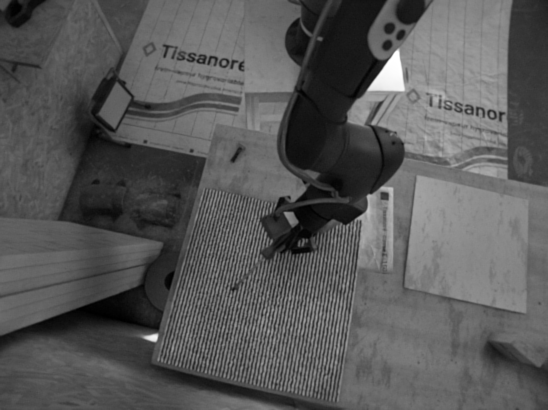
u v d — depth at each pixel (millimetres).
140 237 1661
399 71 967
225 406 670
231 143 916
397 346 776
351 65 390
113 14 2036
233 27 1994
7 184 1310
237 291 807
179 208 1699
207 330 784
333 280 813
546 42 1956
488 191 872
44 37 1019
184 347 775
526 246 832
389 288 811
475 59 1930
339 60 393
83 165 1765
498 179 884
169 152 1782
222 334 782
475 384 751
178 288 810
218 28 1992
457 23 2002
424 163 897
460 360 766
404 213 861
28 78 1304
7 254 681
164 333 783
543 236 842
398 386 753
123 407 540
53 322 1105
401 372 761
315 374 758
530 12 2013
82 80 1643
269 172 893
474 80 1890
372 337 782
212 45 1961
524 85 1883
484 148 1777
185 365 764
